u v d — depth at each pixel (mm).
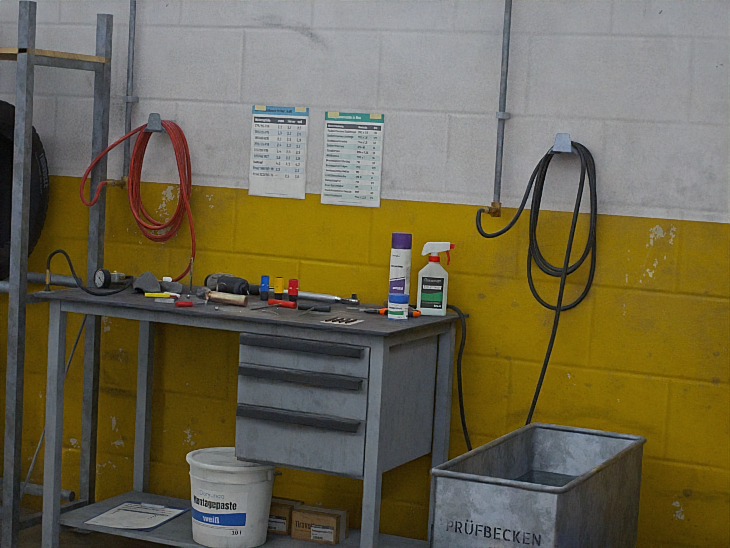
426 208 4781
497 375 4713
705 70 4388
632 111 4486
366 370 4249
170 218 5180
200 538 4567
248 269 5063
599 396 4578
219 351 5129
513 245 4666
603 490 4029
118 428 5320
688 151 4423
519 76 4627
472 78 4691
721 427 4428
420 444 4645
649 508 4533
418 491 4848
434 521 3828
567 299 4603
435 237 4774
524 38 4613
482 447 4127
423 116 4767
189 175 5110
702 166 4408
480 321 4726
